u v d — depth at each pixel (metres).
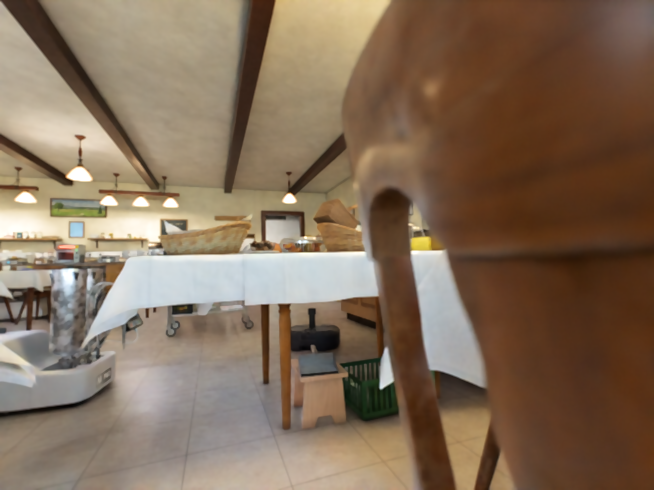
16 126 4.518
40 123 4.437
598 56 0.065
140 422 1.535
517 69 0.080
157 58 3.130
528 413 0.099
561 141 0.073
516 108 0.082
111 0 2.470
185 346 2.993
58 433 1.472
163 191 7.639
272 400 1.720
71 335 1.802
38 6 2.470
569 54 0.070
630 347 0.073
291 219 11.891
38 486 1.118
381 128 0.147
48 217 6.882
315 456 1.210
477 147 0.094
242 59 3.062
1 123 4.424
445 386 1.843
